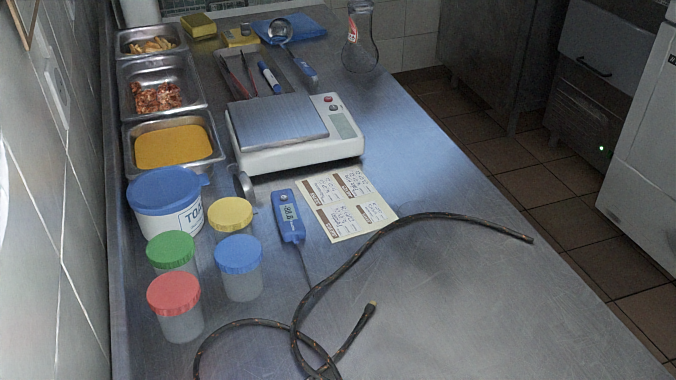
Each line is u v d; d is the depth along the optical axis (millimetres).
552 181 2425
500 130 2749
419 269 807
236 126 991
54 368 454
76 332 548
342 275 800
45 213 535
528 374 671
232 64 1331
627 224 2073
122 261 693
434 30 2981
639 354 690
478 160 2557
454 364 683
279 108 1038
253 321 731
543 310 746
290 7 1679
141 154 966
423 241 852
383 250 838
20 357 384
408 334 718
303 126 988
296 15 1540
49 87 685
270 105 1047
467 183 963
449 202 924
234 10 1666
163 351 703
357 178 975
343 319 739
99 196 875
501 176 2458
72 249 611
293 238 842
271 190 956
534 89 2509
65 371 482
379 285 784
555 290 773
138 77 1230
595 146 2298
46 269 495
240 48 1377
